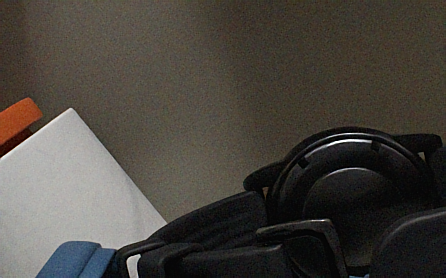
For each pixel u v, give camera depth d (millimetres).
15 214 123
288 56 187
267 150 187
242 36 184
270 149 187
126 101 179
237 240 124
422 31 194
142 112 180
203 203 184
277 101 187
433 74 196
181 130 182
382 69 193
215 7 182
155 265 74
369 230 124
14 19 172
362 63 191
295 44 187
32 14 173
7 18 171
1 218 122
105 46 177
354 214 125
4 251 123
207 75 182
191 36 181
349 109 191
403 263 67
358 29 190
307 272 126
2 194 122
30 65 173
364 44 191
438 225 67
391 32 192
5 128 130
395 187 124
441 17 195
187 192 183
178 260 77
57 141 131
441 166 124
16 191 122
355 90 191
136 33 178
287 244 127
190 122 182
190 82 182
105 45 177
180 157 182
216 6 182
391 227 69
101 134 178
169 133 181
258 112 186
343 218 125
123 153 179
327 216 125
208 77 183
